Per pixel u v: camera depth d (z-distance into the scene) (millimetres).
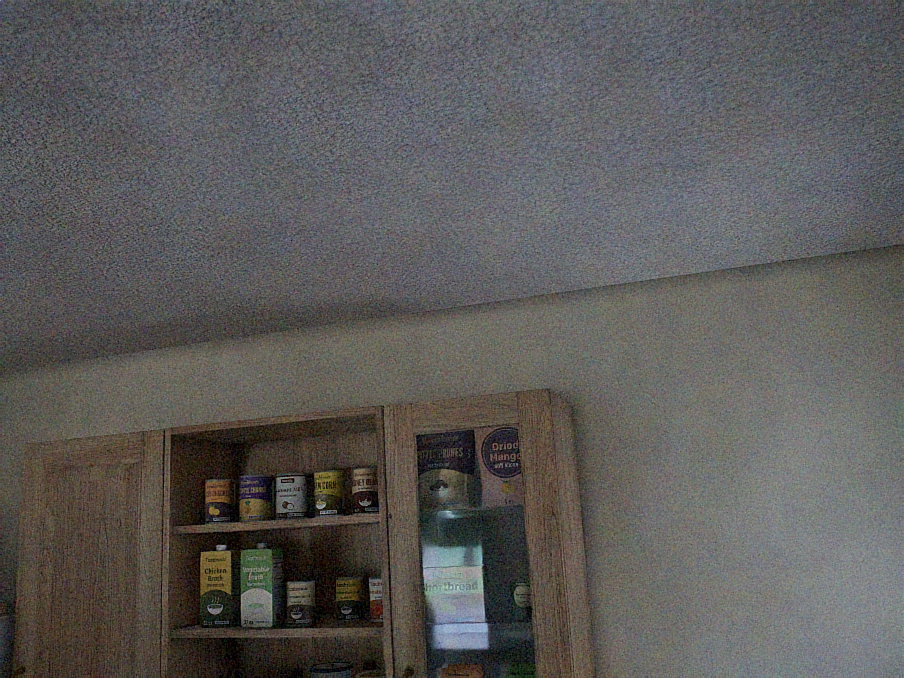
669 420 1976
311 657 2112
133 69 1018
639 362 2027
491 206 1531
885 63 1103
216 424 1991
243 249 1679
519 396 1769
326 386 2284
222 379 2395
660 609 1893
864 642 1749
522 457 1739
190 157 1263
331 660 2094
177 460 2039
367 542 2130
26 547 2094
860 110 1234
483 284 2022
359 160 1309
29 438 2575
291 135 1213
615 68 1083
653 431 1982
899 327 1858
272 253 1713
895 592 1751
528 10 949
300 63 1029
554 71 1082
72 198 1383
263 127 1184
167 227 1537
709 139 1305
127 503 2028
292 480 1942
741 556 1863
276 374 2342
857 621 1762
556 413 1815
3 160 1232
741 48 1051
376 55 1022
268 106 1127
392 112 1164
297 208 1486
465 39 999
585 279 2030
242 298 2019
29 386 2619
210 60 1010
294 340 2346
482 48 1020
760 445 1900
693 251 1862
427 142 1262
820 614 1787
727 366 1960
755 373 1936
